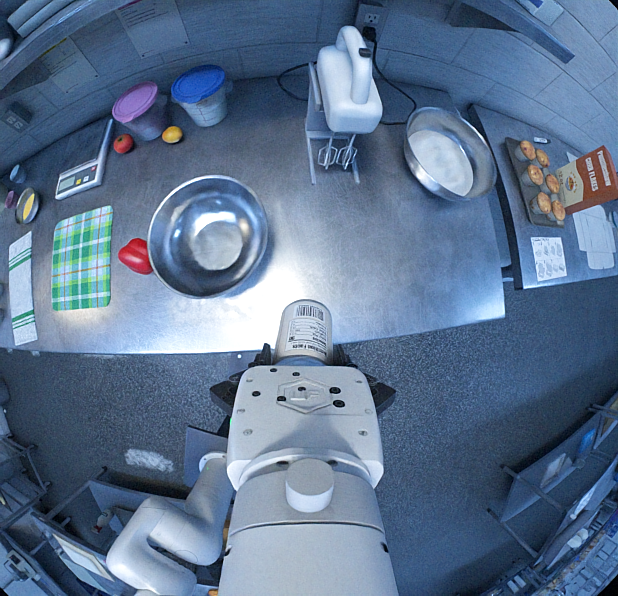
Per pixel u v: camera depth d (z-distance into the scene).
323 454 0.106
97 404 1.329
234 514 0.085
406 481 1.399
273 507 0.078
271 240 0.534
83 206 0.516
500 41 0.310
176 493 1.321
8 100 0.229
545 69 0.324
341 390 0.172
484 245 0.558
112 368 1.353
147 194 0.526
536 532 1.410
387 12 0.304
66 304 0.498
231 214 0.519
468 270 0.552
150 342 0.511
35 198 0.468
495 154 0.590
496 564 1.364
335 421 0.140
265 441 0.125
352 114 0.311
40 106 0.342
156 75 0.459
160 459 1.334
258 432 0.131
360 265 0.540
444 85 0.563
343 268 0.538
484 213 0.564
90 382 1.335
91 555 0.451
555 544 0.493
